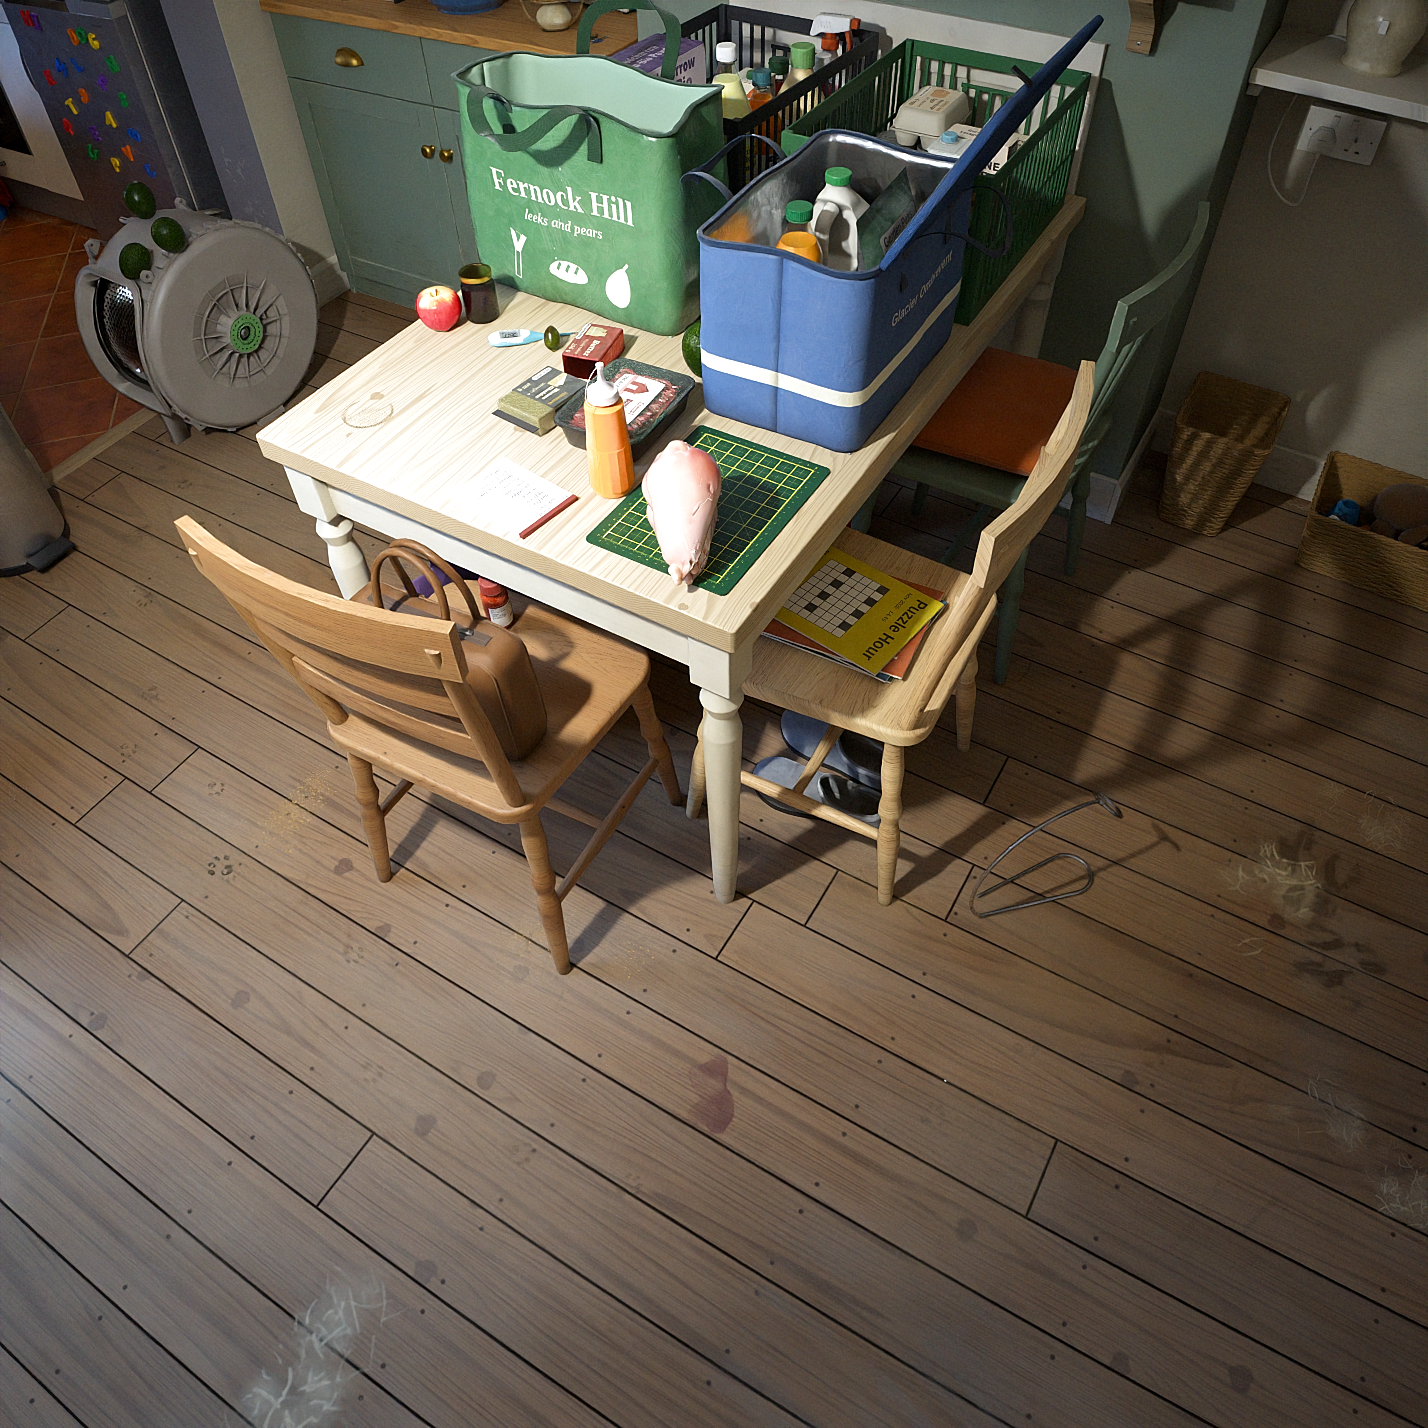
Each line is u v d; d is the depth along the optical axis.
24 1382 1.445
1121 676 2.269
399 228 3.045
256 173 2.985
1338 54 1.891
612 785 2.109
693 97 1.642
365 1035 1.784
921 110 1.911
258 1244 1.570
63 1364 1.461
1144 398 2.333
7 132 3.502
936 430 1.978
